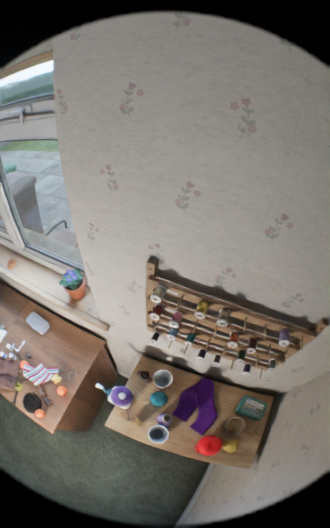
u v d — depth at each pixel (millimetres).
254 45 181
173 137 348
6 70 311
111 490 1067
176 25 187
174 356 1017
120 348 1238
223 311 558
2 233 1223
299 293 480
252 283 519
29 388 945
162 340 931
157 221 498
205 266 540
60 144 430
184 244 516
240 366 859
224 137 317
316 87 191
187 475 1209
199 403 938
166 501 1033
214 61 225
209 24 173
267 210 379
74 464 1179
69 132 400
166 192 436
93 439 1359
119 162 422
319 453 421
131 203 488
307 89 201
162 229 509
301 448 532
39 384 959
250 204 386
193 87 270
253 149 312
